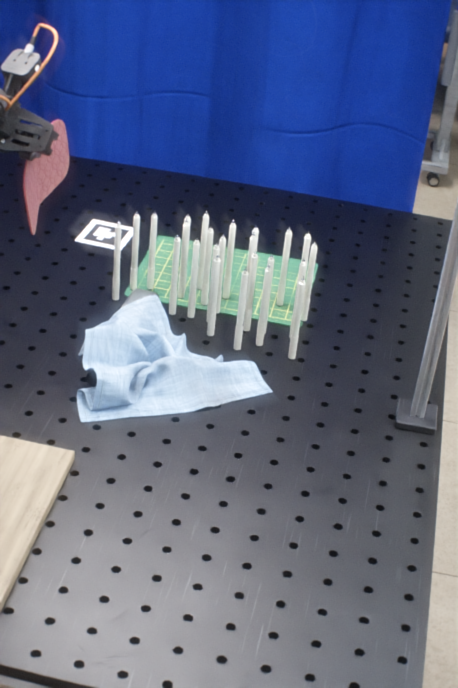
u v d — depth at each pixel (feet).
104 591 4.129
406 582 4.310
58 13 7.428
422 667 3.946
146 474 4.715
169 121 8.027
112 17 7.343
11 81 4.867
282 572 4.301
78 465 4.721
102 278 6.024
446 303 4.794
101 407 5.014
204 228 5.778
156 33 7.577
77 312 5.719
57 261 6.135
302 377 5.418
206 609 4.103
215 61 7.689
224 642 3.974
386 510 4.659
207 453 4.870
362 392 5.397
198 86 7.857
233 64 7.569
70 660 3.832
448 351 10.720
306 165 7.613
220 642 3.972
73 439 4.863
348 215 6.936
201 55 7.716
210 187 7.087
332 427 5.107
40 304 5.751
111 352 5.168
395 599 4.227
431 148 14.867
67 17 7.386
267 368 5.455
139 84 7.739
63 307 5.747
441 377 5.528
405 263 6.483
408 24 7.258
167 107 7.956
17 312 5.669
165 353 5.293
